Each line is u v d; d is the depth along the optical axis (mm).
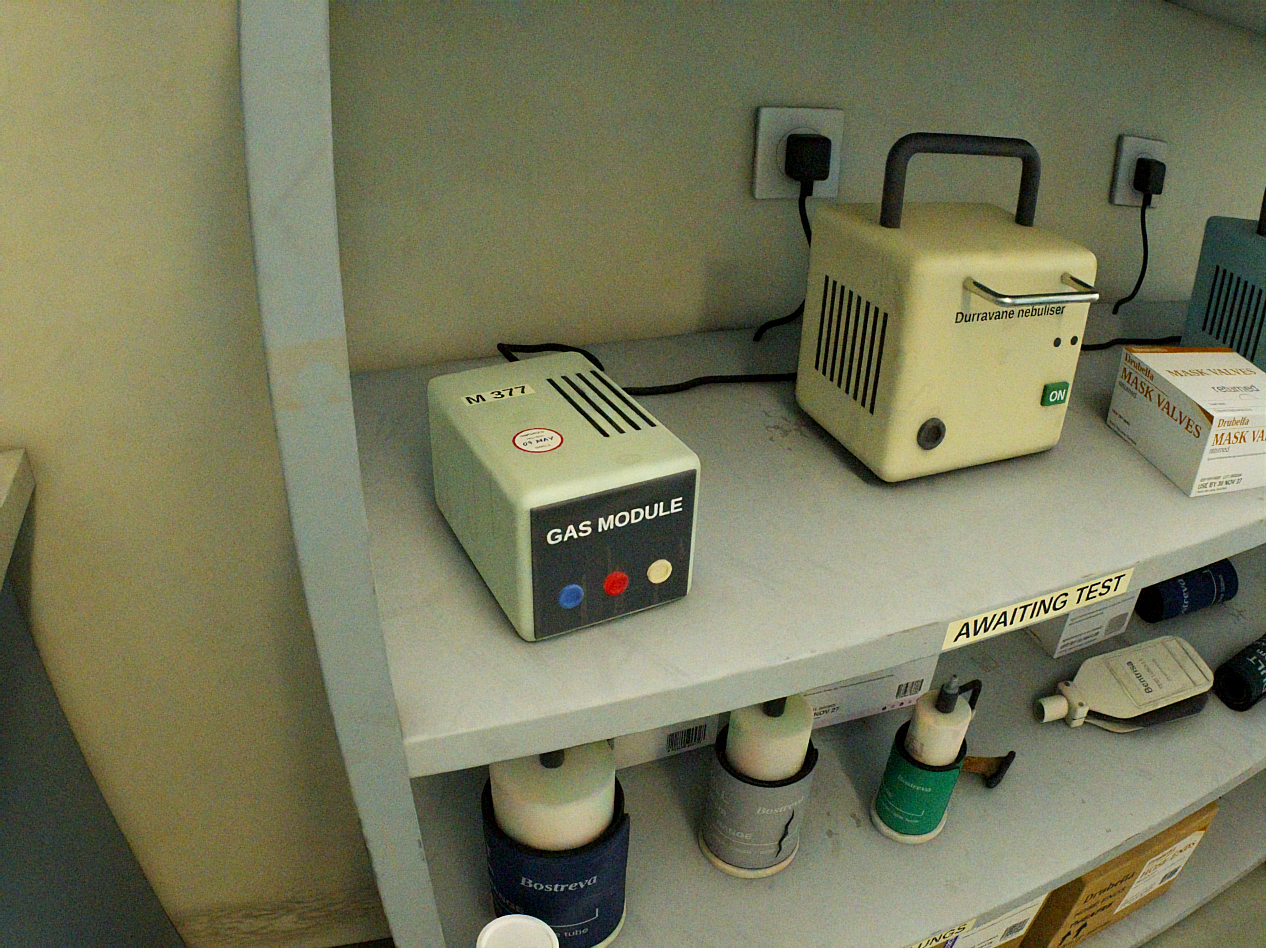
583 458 477
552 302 812
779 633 507
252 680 901
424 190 725
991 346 594
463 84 691
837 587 542
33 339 662
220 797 963
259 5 256
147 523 780
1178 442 646
